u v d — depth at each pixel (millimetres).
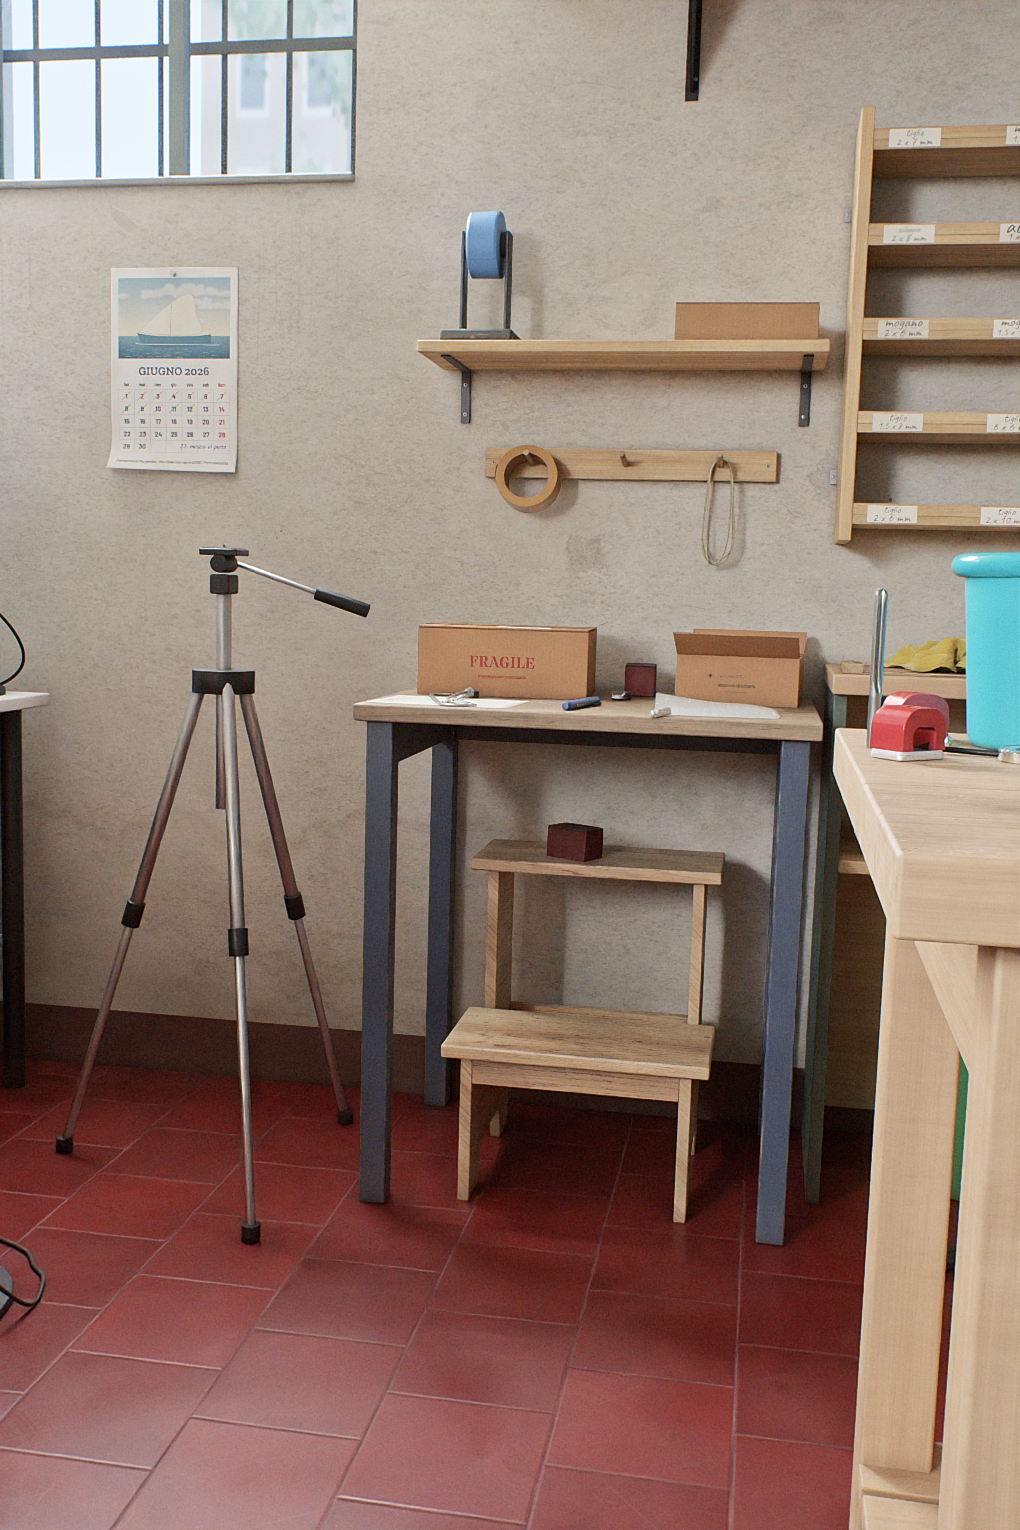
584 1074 2154
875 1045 2494
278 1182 2256
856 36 2323
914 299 2353
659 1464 1556
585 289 2445
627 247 2425
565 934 2582
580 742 2491
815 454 2409
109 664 2678
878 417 2232
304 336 2541
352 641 2589
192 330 2574
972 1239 699
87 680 2689
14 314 2632
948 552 2390
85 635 2680
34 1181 2234
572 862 2303
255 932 2688
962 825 730
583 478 2466
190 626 2641
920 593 2405
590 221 2431
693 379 2431
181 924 2713
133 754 2690
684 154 2391
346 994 2670
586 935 2575
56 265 2607
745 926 2523
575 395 2469
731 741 2445
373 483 2549
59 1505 1459
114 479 2634
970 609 1111
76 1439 1571
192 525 2618
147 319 2586
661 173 2401
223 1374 1707
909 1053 1183
